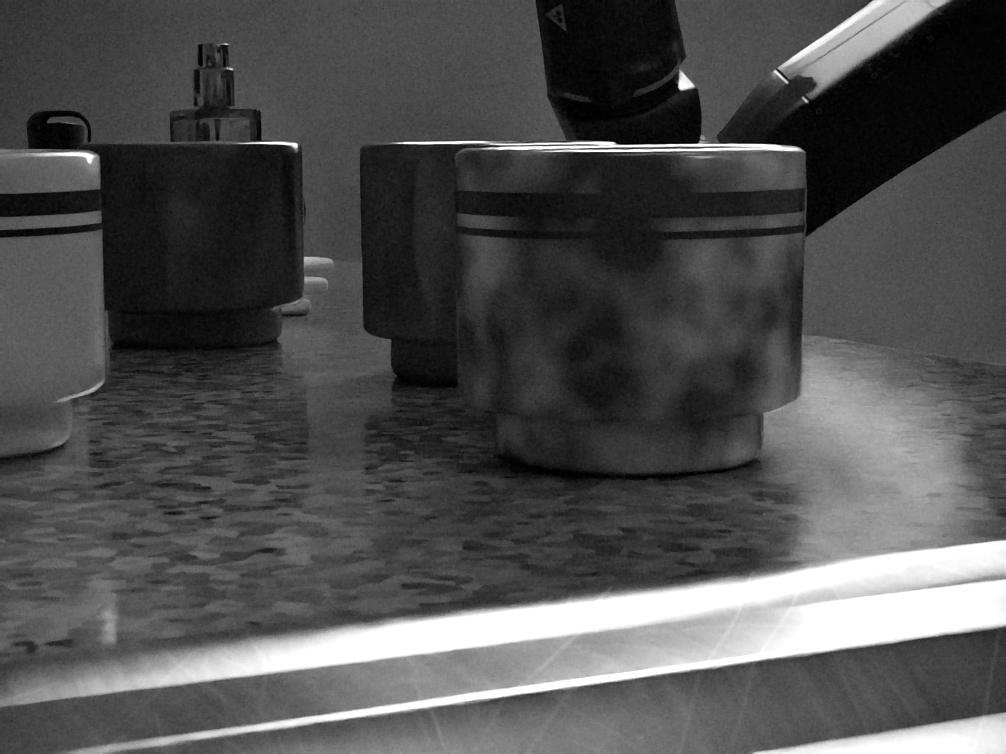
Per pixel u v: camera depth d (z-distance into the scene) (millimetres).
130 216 536
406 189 456
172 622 246
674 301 331
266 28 1366
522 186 336
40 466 360
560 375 336
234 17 1356
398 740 196
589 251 331
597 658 219
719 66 1517
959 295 1637
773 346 342
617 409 334
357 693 206
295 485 339
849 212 1582
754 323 338
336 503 323
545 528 301
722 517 308
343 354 532
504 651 222
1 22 1292
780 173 339
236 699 204
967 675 222
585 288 332
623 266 331
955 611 238
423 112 1422
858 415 414
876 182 1121
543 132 1463
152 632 241
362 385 469
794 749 207
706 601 240
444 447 378
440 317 456
